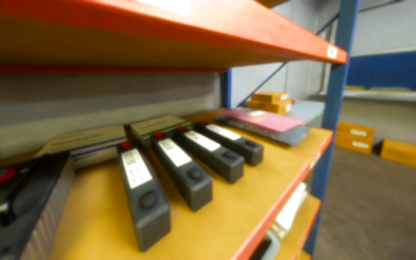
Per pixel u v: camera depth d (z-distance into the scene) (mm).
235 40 107
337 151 1472
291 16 1357
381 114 1453
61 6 51
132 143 337
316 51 224
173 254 155
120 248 162
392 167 1198
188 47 224
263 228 190
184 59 365
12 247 115
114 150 351
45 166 226
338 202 893
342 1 410
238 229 178
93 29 132
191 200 197
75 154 308
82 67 419
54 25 119
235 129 513
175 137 420
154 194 178
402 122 1355
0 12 53
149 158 345
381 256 625
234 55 327
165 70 582
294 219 456
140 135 420
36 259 134
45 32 135
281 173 275
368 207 853
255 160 290
